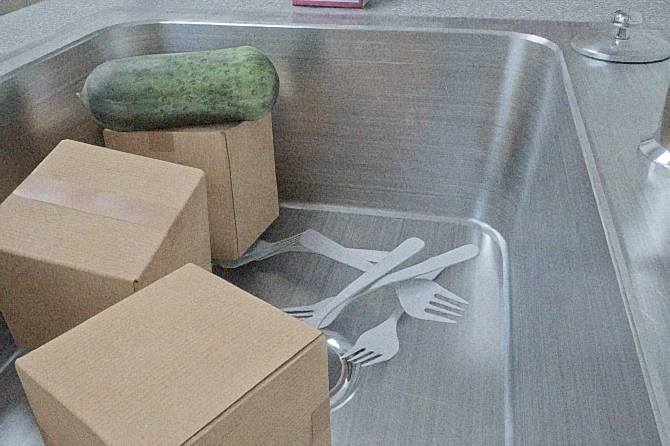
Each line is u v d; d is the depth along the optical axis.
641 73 0.406
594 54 0.434
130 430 0.249
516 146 0.526
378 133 0.565
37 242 0.358
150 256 0.358
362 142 0.572
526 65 0.499
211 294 0.326
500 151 0.541
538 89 0.491
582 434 0.235
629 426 0.188
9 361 0.435
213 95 0.455
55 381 0.275
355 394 0.404
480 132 0.543
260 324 0.304
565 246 0.319
